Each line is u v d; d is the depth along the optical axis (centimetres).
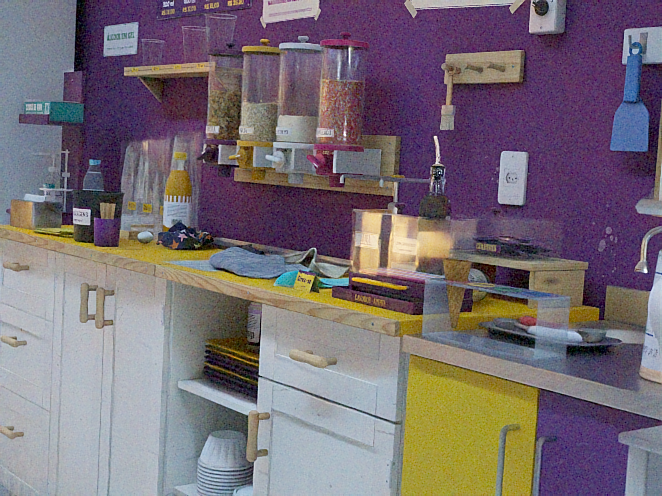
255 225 324.3
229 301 268.1
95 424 288.6
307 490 214.8
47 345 313.2
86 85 415.4
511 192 242.0
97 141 408.2
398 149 271.9
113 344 280.3
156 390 262.0
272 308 223.0
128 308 274.6
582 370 162.0
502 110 245.0
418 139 267.2
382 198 278.1
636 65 210.8
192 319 262.2
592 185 225.2
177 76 352.6
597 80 224.0
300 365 215.4
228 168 314.3
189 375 263.2
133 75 360.3
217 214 341.2
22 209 336.9
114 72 396.8
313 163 267.9
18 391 330.6
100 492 286.5
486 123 249.0
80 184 380.8
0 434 344.1
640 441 122.2
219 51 307.4
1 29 394.7
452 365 178.5
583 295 227.2
